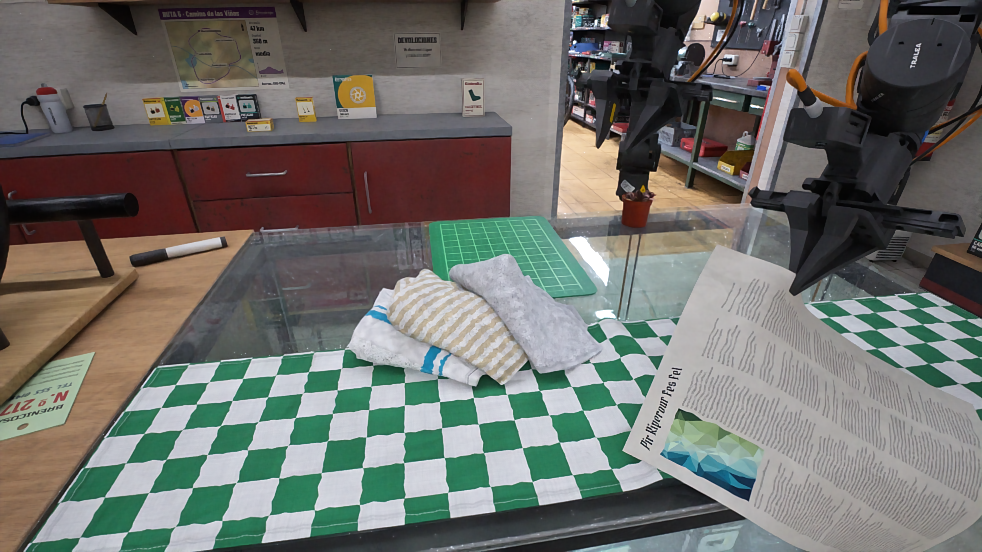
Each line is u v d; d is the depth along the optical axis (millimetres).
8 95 1837
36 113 1885
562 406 428
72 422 408
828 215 381
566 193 3972
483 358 447
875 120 371
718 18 4211
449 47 2032
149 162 1676
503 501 340
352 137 1754
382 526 323
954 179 2524
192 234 801
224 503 337
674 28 527
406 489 349
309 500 341
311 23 1903
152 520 324
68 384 451
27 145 1607
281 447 385
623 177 936
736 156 3771
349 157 1807
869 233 377
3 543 306
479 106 2040
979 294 2197
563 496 344
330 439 393
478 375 447
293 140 1724
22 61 1791
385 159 1814
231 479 356
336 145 1759
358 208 1910
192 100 1913
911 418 388
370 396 440
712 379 381
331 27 1922
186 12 1810
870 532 363
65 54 1806
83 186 1676
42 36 1764
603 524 335
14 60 1784
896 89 334
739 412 366
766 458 352
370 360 471
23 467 363
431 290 484
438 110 2153
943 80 318
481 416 417
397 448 384
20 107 1864
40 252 737
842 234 376
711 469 352
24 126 1900
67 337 505
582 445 387
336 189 1839
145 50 1848
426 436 396
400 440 392
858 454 361
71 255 726
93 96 1893
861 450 362
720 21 4253
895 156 373
